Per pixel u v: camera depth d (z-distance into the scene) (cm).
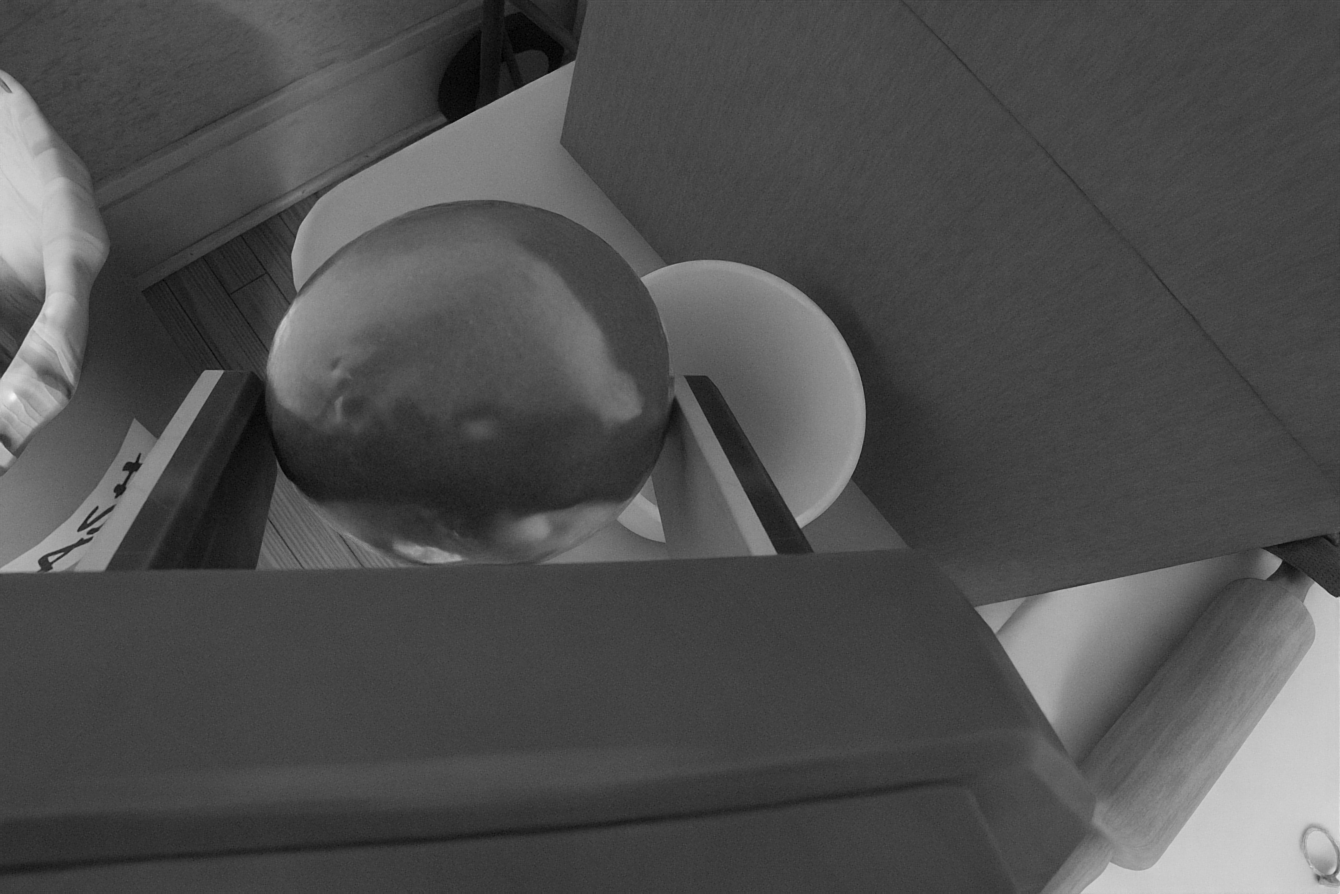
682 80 27.0
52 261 46.0
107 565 7.9
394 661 6.2
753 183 27.4
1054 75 17.0
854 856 5.6
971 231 21.6
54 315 45.1
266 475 12.4
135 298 62.6
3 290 75.9
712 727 6.1
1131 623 35.3
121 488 62.3
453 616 6.6
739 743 6.0
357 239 11.4
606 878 5.3
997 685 6.8
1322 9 12.2
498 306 10.4
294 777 5.2
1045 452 24.3
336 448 10.3
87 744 5.2
